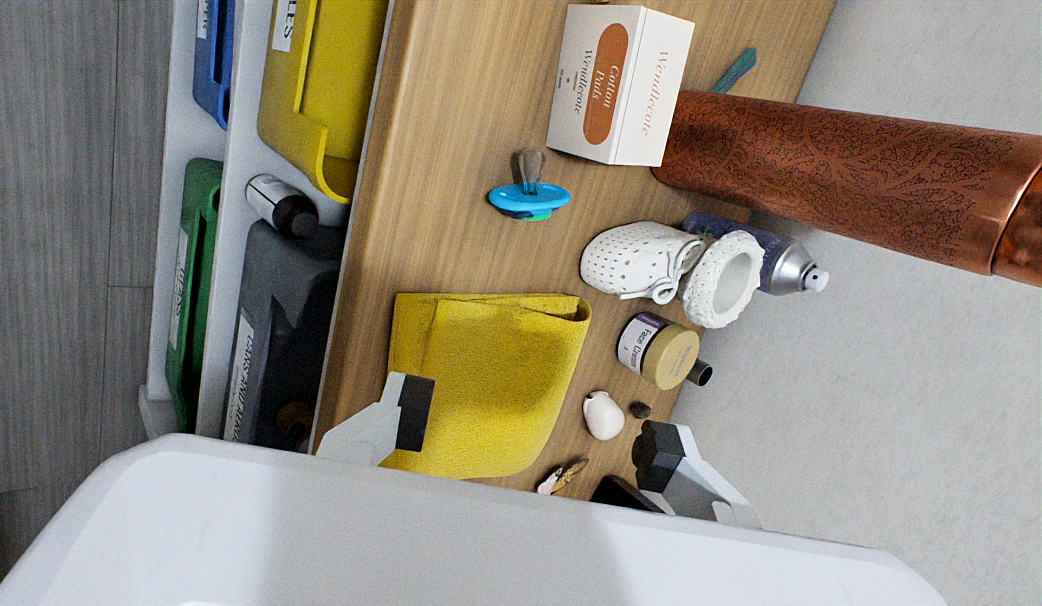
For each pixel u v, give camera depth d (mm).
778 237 456
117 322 991
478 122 337
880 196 318
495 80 333
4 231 851
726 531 140
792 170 353
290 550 109
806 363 543
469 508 127
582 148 350
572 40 343
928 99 471
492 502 130
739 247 397
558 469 532
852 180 327
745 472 589
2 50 776
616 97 324
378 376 368
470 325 384
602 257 425
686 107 415
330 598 103
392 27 304
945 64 463
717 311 431
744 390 590
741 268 435
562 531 128
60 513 102
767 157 364
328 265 514
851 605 129
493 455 437
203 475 118
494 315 394
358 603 104
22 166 834
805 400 544
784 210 374
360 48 641
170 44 881
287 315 522
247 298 642
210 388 701
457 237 362
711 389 618
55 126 838
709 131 395
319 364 775
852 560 140
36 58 798
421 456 407
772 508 567
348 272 345
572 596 115
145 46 864
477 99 330
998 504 437
